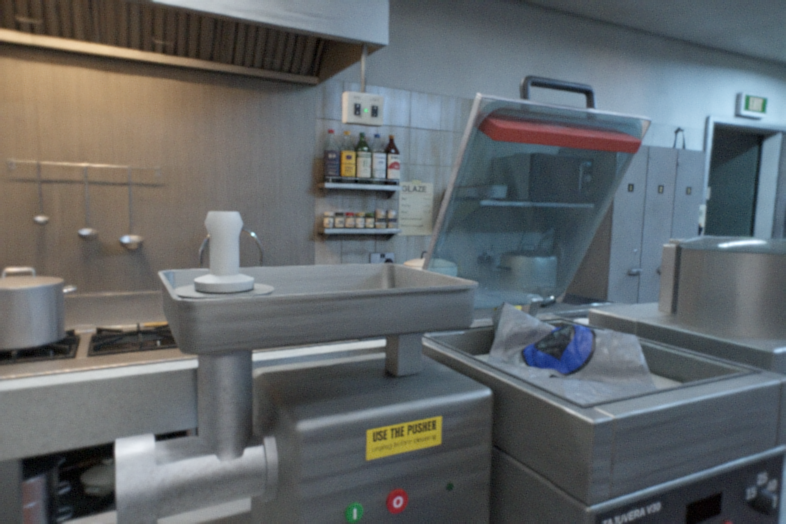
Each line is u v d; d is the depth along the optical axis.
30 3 2.025
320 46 2.501
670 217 3.341
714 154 5.036
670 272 1.094
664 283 1.106
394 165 2.825
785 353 0.831
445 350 0.825
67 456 2.352
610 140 0.852
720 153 4.991
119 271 2.365
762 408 0.706
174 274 0.705
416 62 2.932
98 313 2.320
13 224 2.175
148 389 0.805
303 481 0.573
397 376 0.721
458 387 0.686
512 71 3.235
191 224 2.481
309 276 0.791
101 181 2.299
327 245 2.802
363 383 0.693
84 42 2.161
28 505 1.755
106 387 0.779
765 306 0.893
